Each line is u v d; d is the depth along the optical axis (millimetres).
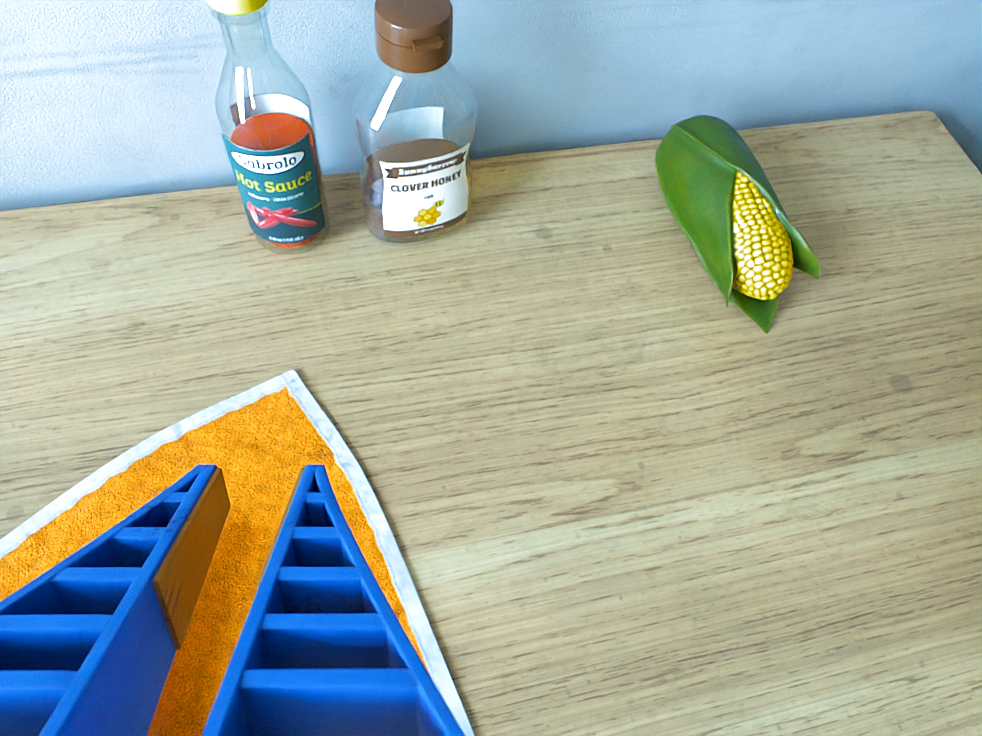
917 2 502
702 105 538
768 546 381
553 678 340
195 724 316
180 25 396
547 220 485
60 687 104
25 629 114
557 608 356
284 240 437
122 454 376
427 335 431
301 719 109
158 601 127
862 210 513
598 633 352
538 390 418
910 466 412
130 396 396
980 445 422
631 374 428
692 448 407
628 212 494
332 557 138
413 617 346
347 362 417
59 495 365
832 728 338
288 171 393
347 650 118
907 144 552
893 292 476
